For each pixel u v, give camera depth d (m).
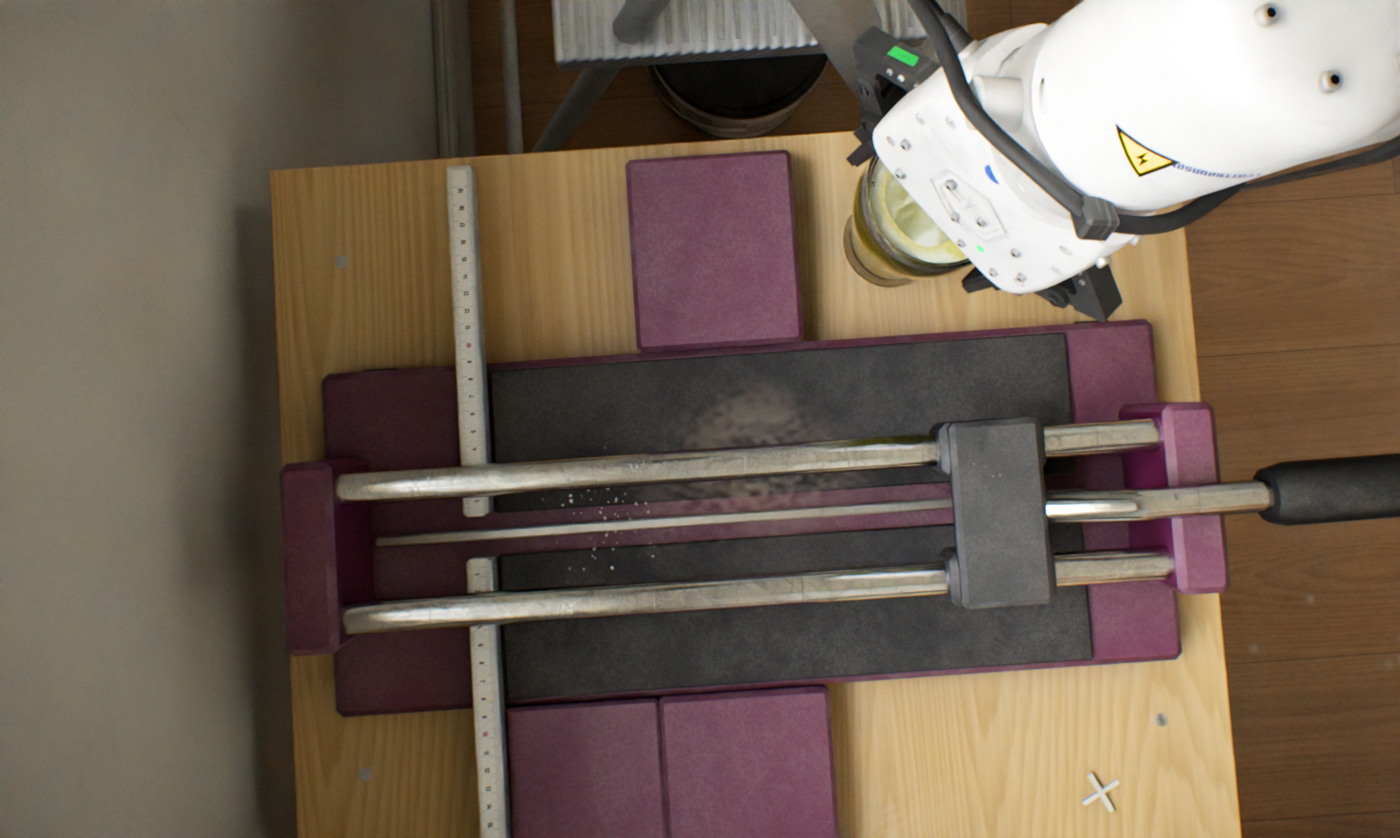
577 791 0.694
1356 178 1.539
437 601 0.640
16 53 0.531
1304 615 1.501
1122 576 0.640
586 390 0.710
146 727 0.608
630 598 0.638
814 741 0.696
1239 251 1.533
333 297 0.746
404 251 0.748
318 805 0.725
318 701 0.729
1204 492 0.617
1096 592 0.706
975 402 0.709
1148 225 0.404
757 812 0.693
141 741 0.602
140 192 0.641
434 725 0.728
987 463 0.627
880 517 0.709
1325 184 1.539
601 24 0.829
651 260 0.715
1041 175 0.399
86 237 0.581
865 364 0.711
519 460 0.707
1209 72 0.312
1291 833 1.483
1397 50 0.310
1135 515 0.615
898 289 0.746
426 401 0.714
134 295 0.626
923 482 0.706
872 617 0.701
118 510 0.594
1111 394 0.714
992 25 1.553
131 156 0.633
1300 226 1.535
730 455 0.644
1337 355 1.524
